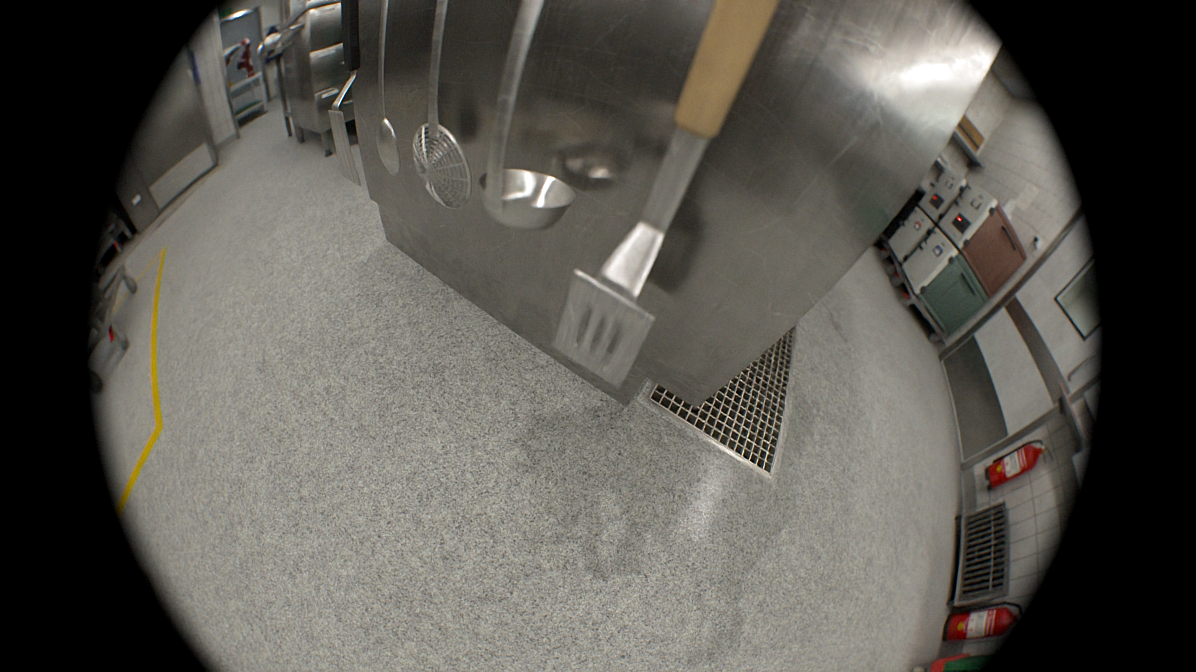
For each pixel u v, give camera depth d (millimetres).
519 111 289
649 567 465
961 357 1169
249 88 1547
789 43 121
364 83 337
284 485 349
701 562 483
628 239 250
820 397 798
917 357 1246
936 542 538
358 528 373
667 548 491
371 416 494
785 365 844
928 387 1113
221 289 480
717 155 230
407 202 539
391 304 640
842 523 568
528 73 246
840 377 879
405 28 226
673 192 211
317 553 310
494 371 617
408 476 458
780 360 844
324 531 341
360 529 373
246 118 1678
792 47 122
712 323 367
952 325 1275
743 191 241
